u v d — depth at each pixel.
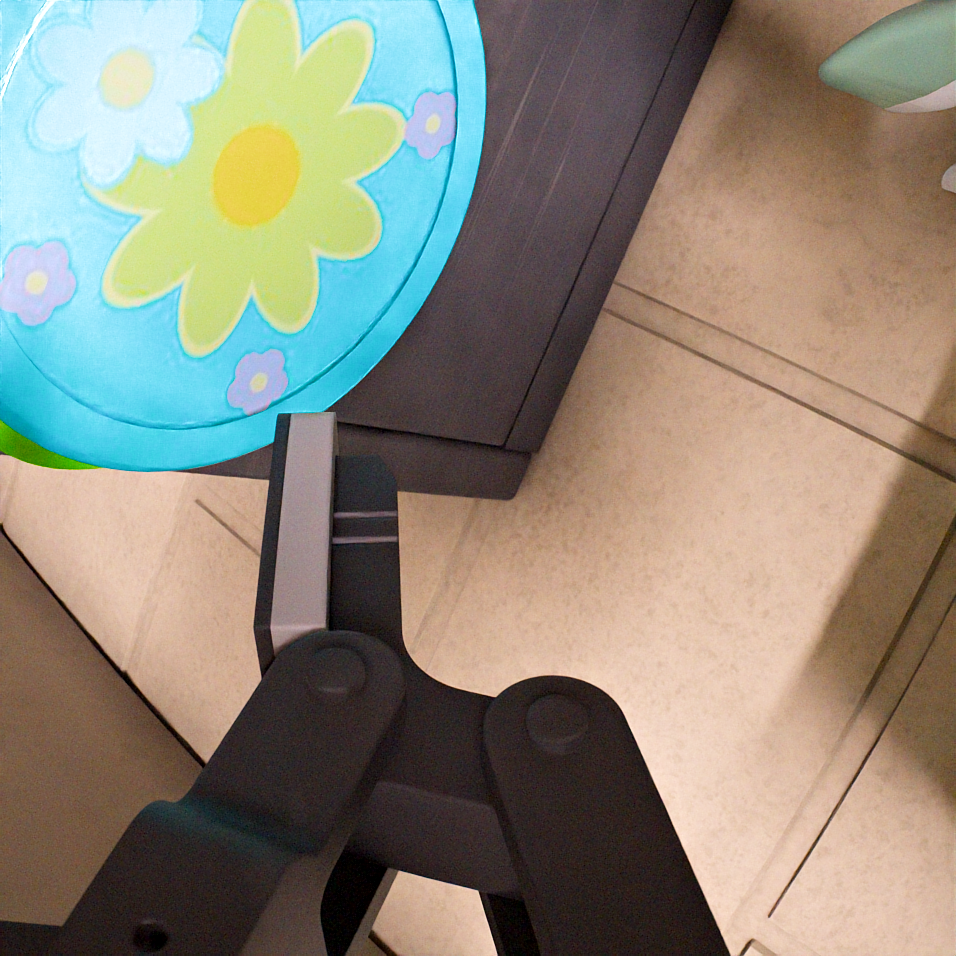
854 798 0.380
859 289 0.401
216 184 0.209
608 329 0.469
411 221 0.252
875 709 0.383
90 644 0.671
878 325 0.395
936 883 0.355
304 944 0.077
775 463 0.416
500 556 0.492
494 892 0.094
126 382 0.214
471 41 0.240
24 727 0.552
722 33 0.447
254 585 0.592
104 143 0.187
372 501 0.118
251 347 0.234
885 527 0.385
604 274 0.454
